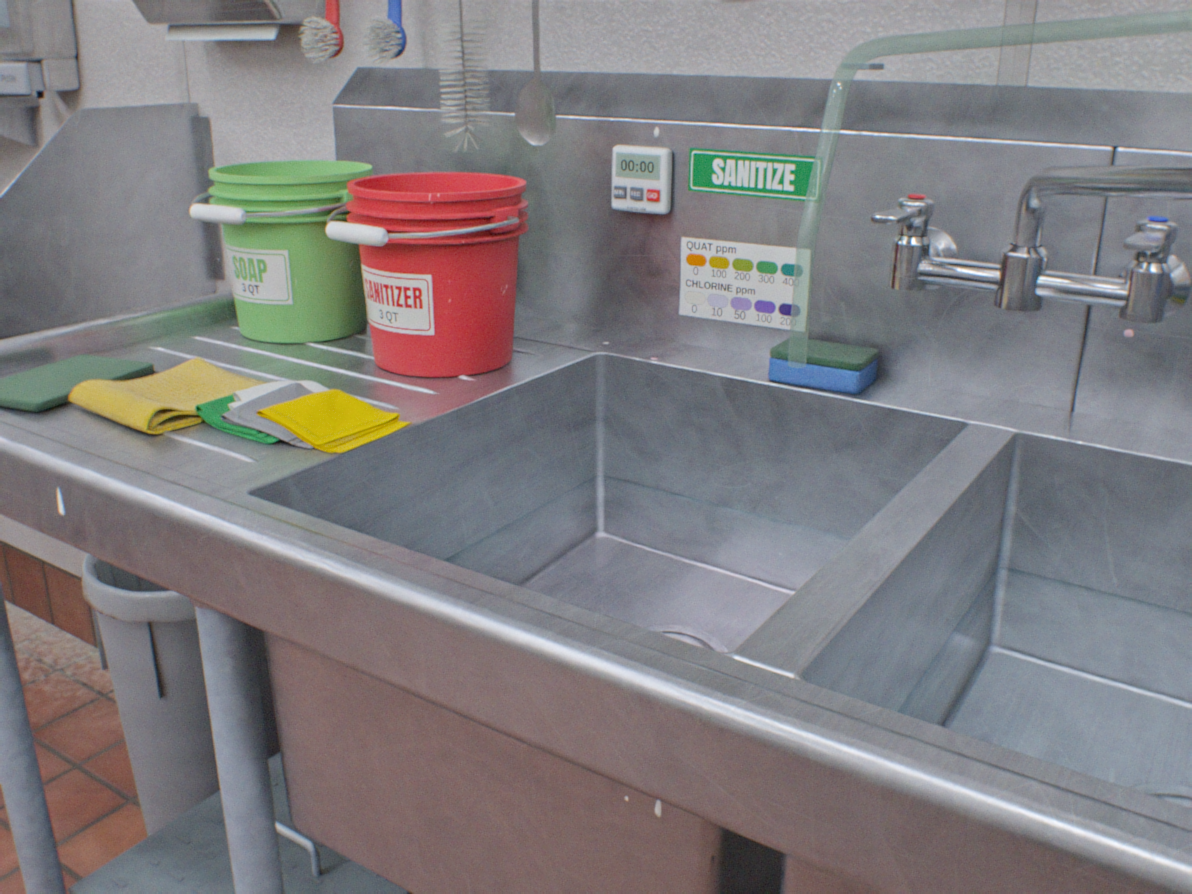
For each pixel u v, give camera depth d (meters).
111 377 1.038
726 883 0.665
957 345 1.042
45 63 1.717
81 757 1.934
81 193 1.500
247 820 0.886
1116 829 0.418
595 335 1.239
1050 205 0.959
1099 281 0.893
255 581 0.674
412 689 0.619
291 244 1.154
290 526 0.676
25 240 1.447
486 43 1.308
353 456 0.889
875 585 0.671
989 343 1.024
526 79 1.276
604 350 1.179
